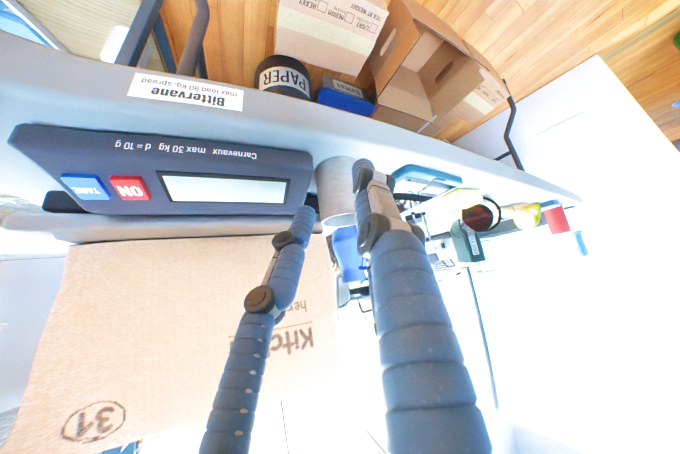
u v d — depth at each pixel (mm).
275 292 87
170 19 492
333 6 424
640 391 646
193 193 143
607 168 742
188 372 163
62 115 87
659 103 1146
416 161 211
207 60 639
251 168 143
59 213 127
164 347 162
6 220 113
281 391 190
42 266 465
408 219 444
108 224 141
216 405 54
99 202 121
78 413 125
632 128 675
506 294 1098
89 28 376
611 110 721
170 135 121
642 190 658
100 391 133
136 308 161
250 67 703
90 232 140
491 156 1189
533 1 559
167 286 178
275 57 670
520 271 1047
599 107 752
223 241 213
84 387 130
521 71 842
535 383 926
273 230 225
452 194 319
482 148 1229
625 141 692
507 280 1098
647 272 644
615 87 708
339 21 460
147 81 102
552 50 734
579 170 827
